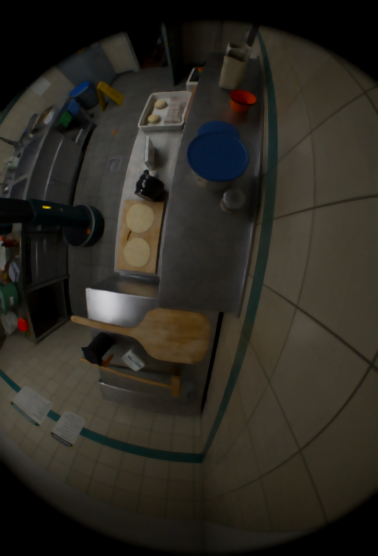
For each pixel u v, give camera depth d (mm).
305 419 140
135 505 247
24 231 924
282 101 205
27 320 1093
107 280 898
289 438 150
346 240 133
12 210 491
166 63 905
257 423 253
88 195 1633
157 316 750
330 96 69
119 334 779
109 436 691
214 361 851
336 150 117
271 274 330
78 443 523
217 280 527
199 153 317
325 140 130
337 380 117
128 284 884
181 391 889
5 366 661
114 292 726
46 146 720
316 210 185
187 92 624
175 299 537
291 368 208
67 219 1135
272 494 98
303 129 172
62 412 689
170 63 649
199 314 756
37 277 1252
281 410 198
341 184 128
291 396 186
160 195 913
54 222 995
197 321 764
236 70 204
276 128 275
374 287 95
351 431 69
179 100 664
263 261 379
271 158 331
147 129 750
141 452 652
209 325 777
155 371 843
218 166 328
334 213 149
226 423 436
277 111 247
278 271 300
